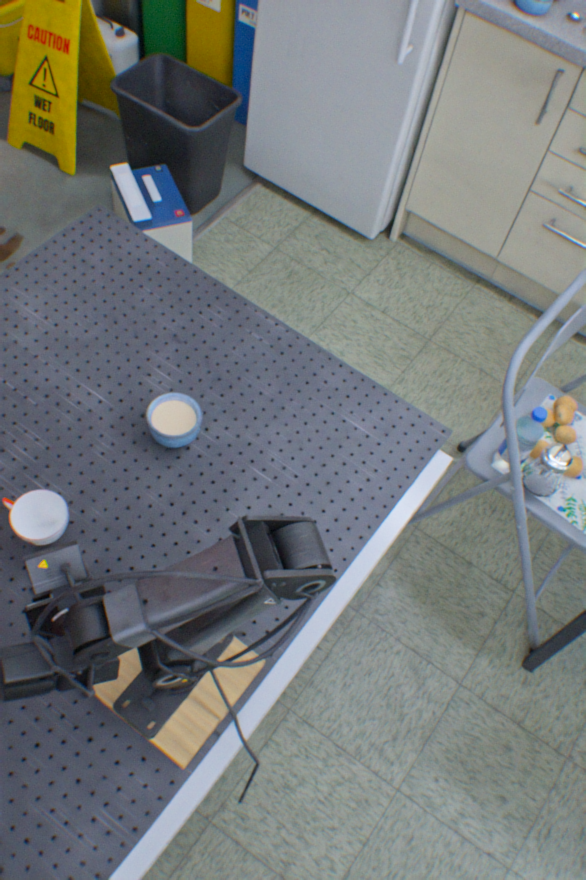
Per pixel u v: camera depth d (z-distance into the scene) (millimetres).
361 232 2695
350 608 2040
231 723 1157
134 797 1088
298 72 2396
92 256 1594
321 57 2310
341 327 2532
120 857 1046
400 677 1962
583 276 1596
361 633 2009
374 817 1787
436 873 1737
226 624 969
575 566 2178
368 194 2564
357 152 2475
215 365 1488
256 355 1511
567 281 2451
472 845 1776
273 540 920
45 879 1020
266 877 1698
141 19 2961
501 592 2112
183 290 1575
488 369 2509
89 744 1118
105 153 2831
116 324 1511
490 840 1786
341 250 2711
